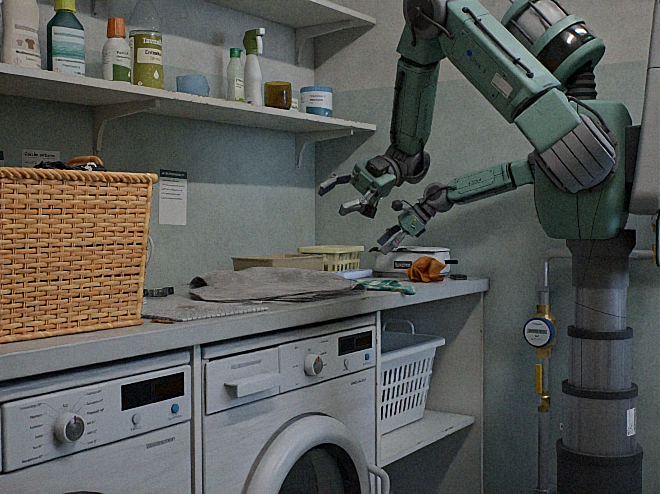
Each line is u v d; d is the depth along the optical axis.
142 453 1.416
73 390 1.293
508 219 2.506
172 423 1.469
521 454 2.508
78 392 1.299
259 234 2.650
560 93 1.363
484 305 2.558
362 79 2.773
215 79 2.469
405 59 1.577
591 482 1.601
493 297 2.541
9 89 1.819
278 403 1.723
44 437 1.249
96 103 2.052
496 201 2.526
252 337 1.668
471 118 2.562
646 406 2.302
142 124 2.237
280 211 2.737
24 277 1.285
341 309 1.874
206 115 2.308
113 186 1.405
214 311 1.624
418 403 2.494
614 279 1.606
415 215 2.449
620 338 1.604
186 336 1.470
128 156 2.198
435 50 1.549
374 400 2.037
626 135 1.503
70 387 1.291
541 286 2.382
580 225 1.504
